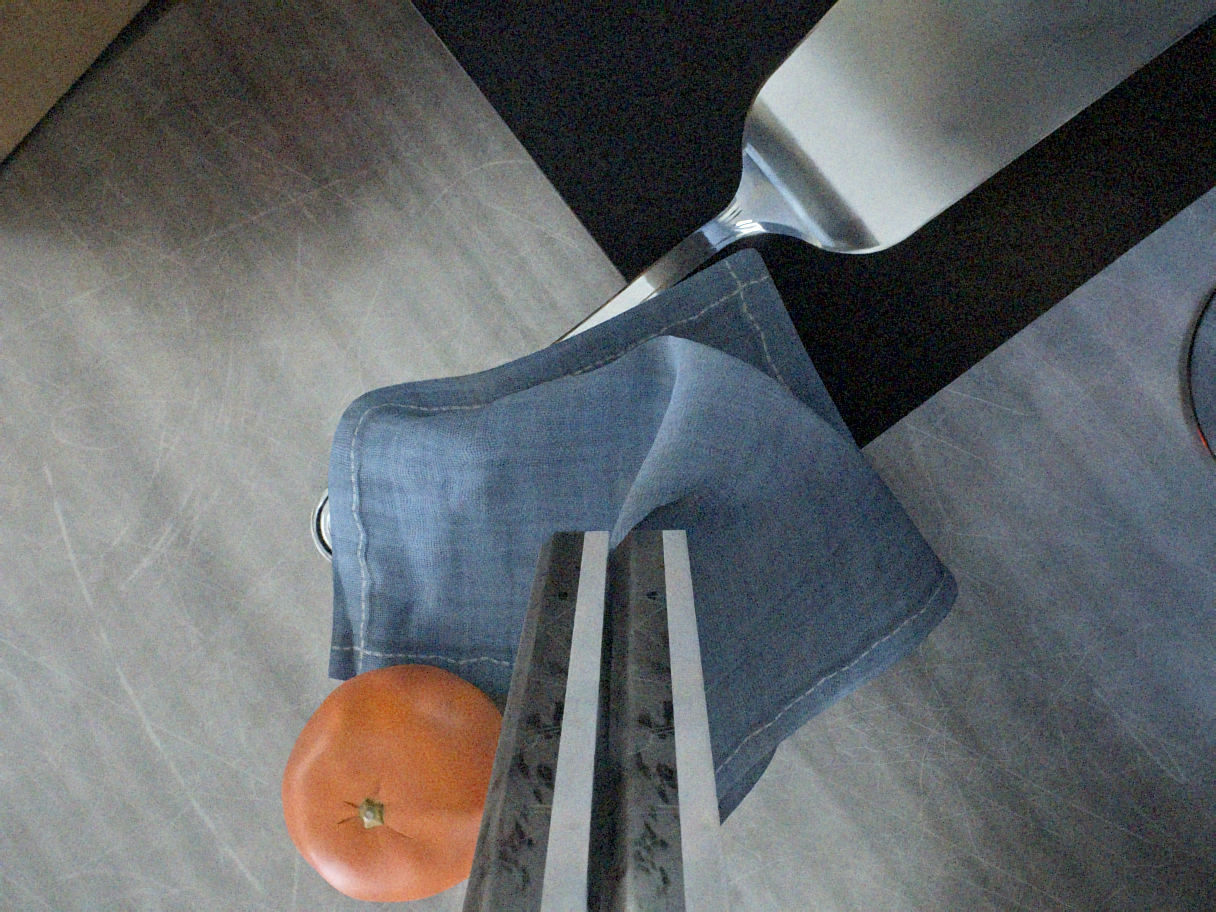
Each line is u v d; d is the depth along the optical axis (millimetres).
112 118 216
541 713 69
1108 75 168
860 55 185
